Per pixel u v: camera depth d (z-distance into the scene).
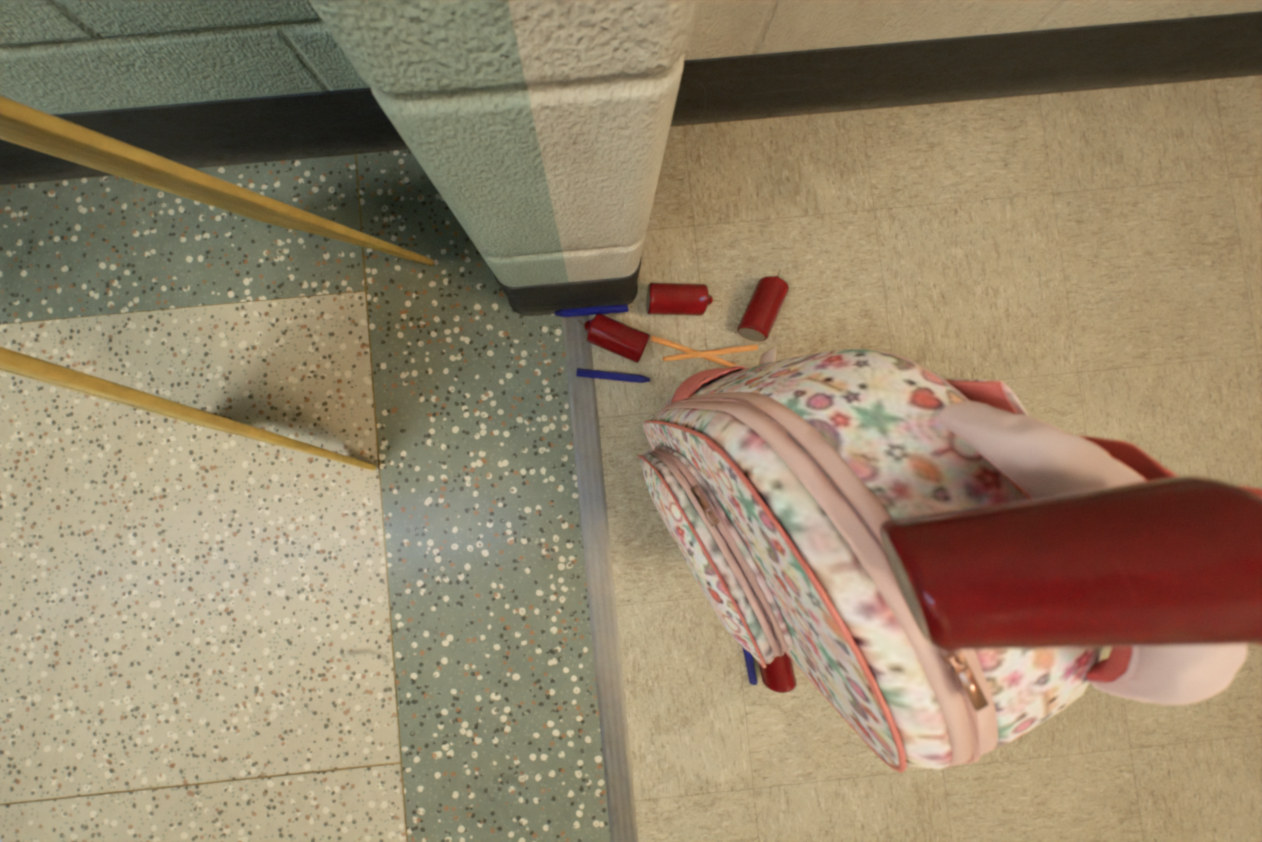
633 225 0.377
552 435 0.594
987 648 0.129
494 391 0.596
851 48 0.515
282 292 0.599
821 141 0.614
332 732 0.576
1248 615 0.099
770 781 0.578
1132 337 0.606
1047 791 0.580
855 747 0.581
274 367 0.595
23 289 0.597
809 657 0.285
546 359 0.598
